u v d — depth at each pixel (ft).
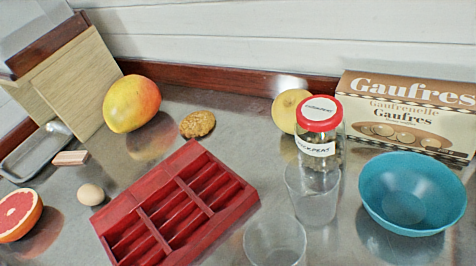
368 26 1.514
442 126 1.385
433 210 1.310
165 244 1.482
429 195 1.355
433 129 1.421
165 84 2.712
